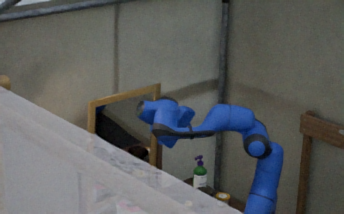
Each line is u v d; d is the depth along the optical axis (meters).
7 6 2.583
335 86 3.310
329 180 3.461
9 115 1.137
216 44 3.786
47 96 3.137
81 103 3.267
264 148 2.884
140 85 3.491
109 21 3.247
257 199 3.008
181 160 3.853
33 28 2.996
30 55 3.027
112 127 3.282
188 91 3.734
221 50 3.763
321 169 3.488
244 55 3.719
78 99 3.246
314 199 3.562
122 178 0.940
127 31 3.348
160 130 2.874
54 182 3.292
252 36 3.653
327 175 3.466
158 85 3.377
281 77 3.552
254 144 2.875
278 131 3.650
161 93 3.604
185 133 2.888
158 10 3.428
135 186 0.998
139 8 3.357
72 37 3.139
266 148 2.888
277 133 3.659
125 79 3.419
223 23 3.709
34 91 3.092
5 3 2.582
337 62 3.273
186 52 3.647
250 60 3.696
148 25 3.416
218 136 3.934
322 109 3.400
